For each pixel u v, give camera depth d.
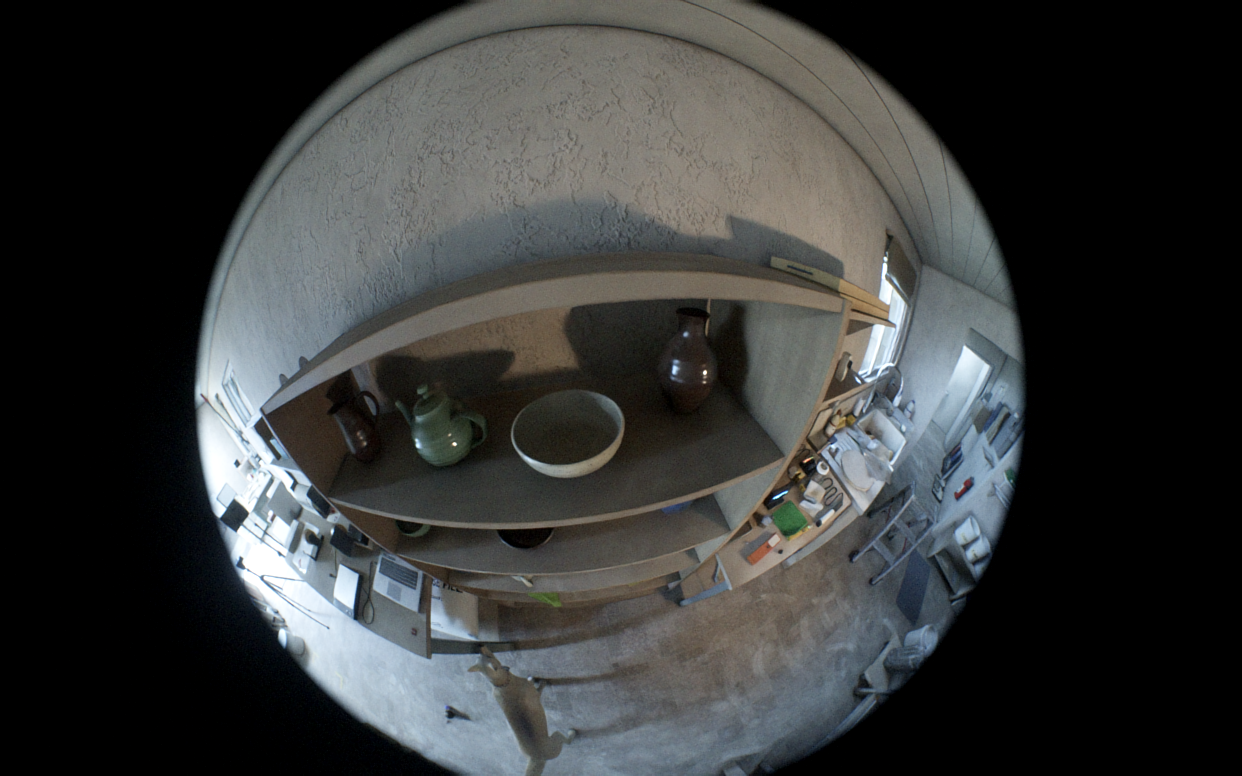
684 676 0.555
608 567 0.451
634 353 0.570
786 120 0.178
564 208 0.361
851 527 1.053
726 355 0.478
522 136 0.237
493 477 0.329
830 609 0.559
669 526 0.532
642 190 0.359
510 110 0.181
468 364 0.499
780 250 0.460
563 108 0.206
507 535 0.485
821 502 0.695
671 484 0.313
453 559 0.419
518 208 0.340
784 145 0.248
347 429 0.255
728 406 0.442
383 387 0.461
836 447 0.879
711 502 0.573
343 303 0.291
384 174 0.161
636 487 0.314
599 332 0.525
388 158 0.137
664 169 0.331
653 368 0.602
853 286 0.267
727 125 0.240
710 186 0.358
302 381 0.089
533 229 0.374
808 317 0.239
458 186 0.270
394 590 0.380
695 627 0.879
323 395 0.251
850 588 0.595
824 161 0.243
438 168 0.222
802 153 0.250
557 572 0.437
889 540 0.657
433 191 0.254
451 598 0.724
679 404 0.403
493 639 0.698
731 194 0.369
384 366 0.432
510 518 0.272
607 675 0.622
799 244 0.448
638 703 0.407
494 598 0.761
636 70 0.136
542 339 0.508
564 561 0.463
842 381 0.591
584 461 0.275
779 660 0.421
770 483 0.358
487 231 0.351
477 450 0.375
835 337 0.197
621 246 0.427
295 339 0.226
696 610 0.992
